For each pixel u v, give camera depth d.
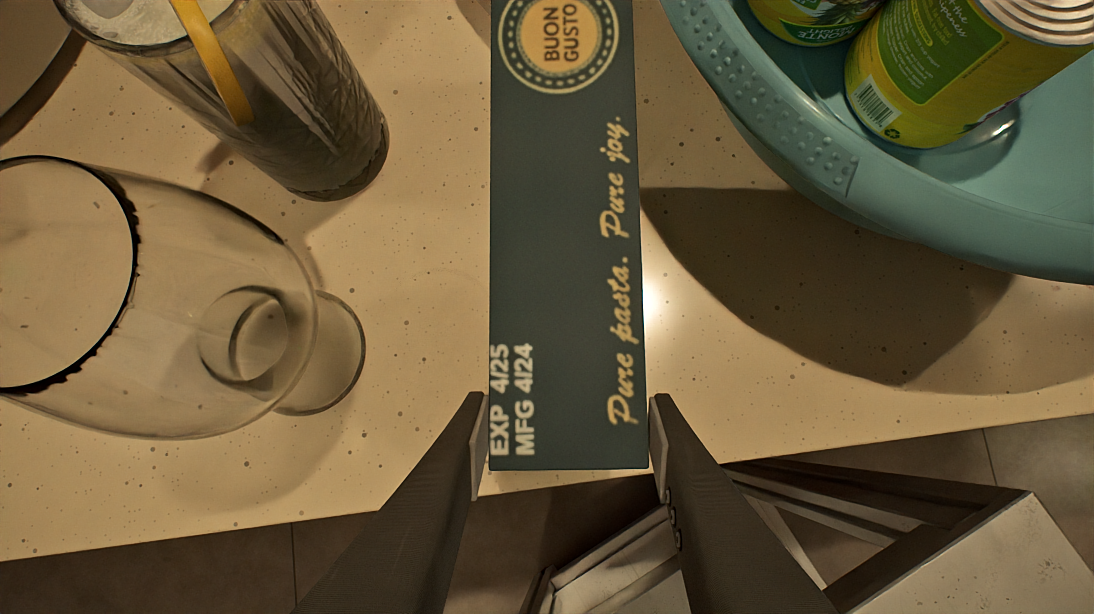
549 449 0.150
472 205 0.361
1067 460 1.156
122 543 0.338
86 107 0.382
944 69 0.288
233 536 1.198
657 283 0.349
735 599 0.087
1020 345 0.335
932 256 0.345
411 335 0.350
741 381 0.338
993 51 0.265
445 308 0.351
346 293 0.355
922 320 0.339
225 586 1.183
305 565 1.183
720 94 0.236
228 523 0.337
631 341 0.153
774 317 0.343
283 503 0.337
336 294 0.356
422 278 0.355
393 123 0.372
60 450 0.347
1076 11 0.253
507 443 0.150
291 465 0.341
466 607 1.158
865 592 0.358
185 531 0.337
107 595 1.189
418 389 0.345
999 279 0.341
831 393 0.335
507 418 0.151
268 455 0.342
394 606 0.085
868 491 0.510
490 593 1.161
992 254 0.216
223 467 0.342
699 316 0.345
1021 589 0.346
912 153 0.352
